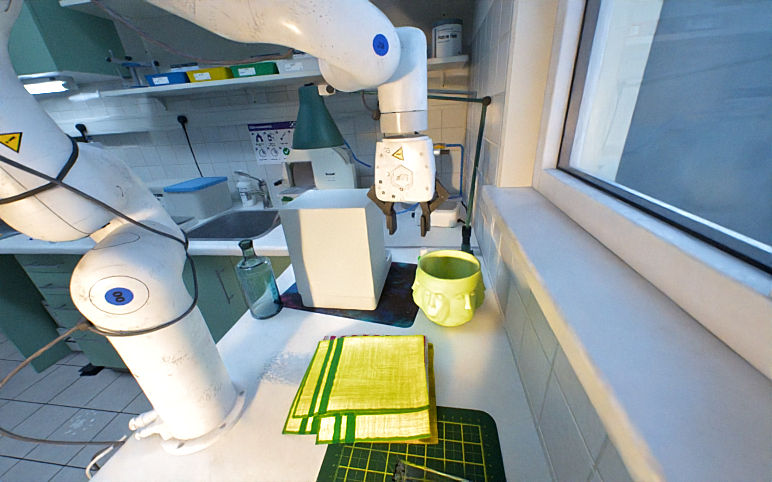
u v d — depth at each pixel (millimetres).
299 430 425
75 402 1547
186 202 1384
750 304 198
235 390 486
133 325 326
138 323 328
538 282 315
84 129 1572
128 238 335
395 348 538
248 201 1575
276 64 1180
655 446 157
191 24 1333
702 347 216
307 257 636
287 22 280
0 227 1453
